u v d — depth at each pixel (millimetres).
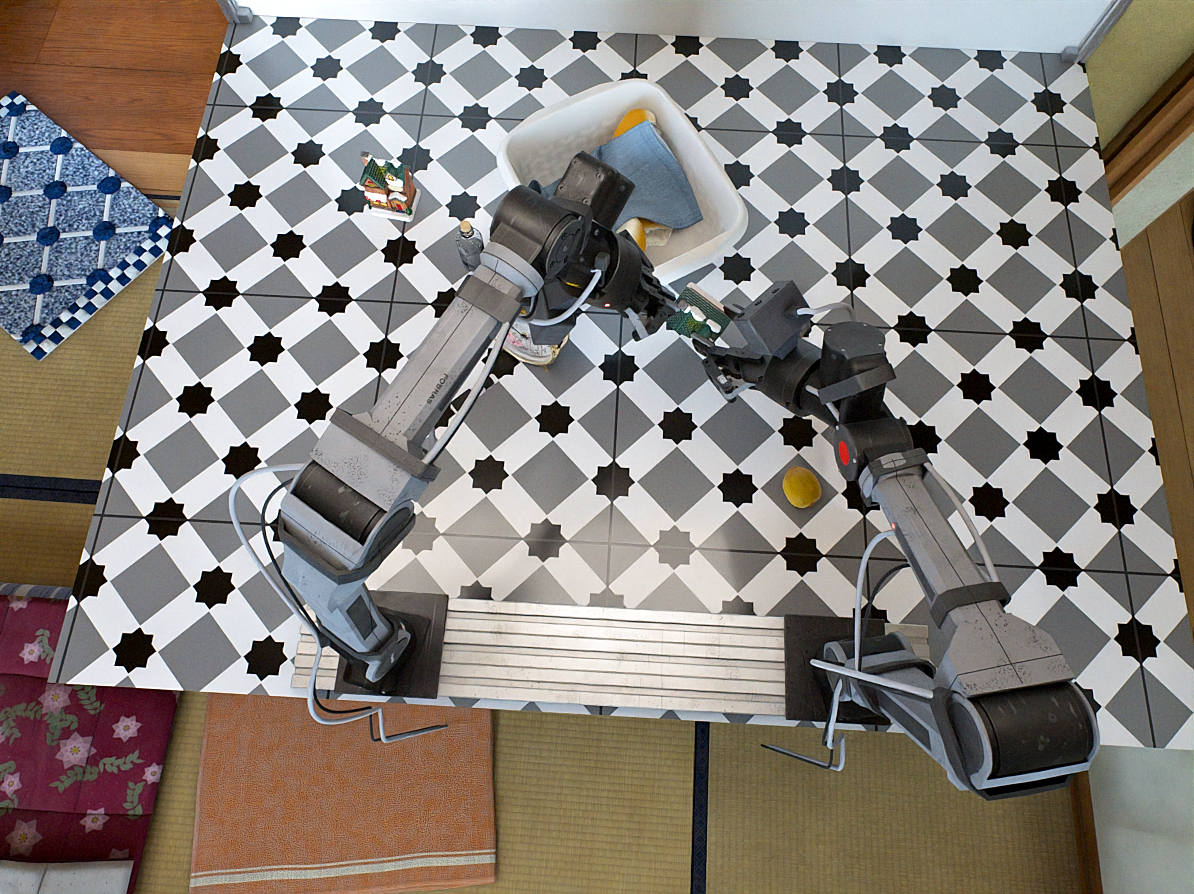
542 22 1324
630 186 686
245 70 1305
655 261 1185
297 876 1611
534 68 1310
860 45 1329
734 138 1265
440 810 1655
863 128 1272
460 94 1291
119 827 1602
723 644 965
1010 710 532
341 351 1137
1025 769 532
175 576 1029
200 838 1633
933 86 1301
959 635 568
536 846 1643
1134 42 1480
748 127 1272
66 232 2111
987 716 532
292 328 1149
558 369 1129
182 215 1212
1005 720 528
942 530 640
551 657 959
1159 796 1440
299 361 1131
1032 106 1289
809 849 1643
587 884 1620
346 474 591
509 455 1086
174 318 1153
